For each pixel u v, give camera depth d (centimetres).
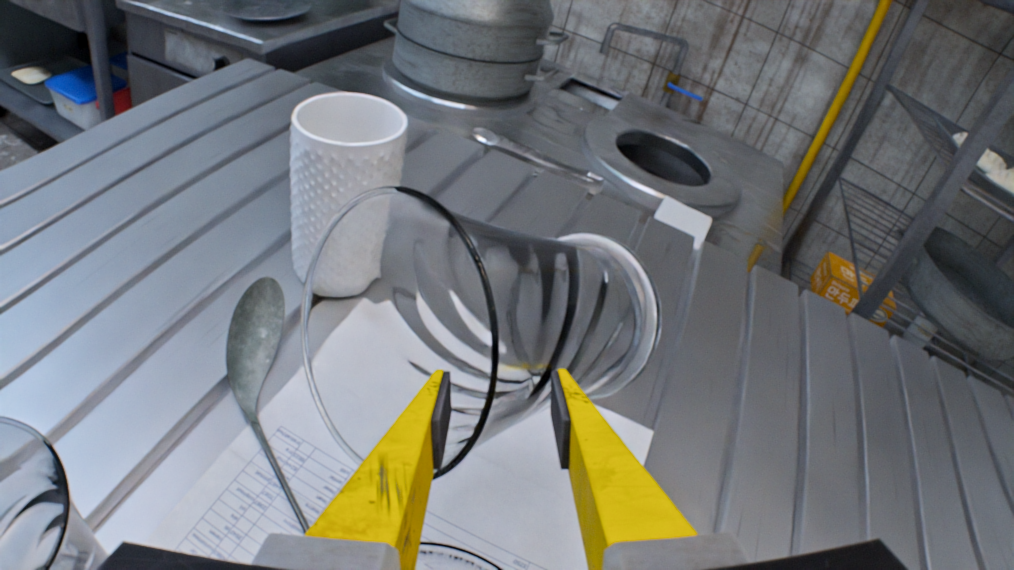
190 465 25.9
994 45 93.9
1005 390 113.8
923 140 112.0
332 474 28.0
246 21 105.4
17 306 29.2
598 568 8.7
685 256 51.5
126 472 24.3
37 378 26.1
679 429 35.8
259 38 99.0
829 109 117.2
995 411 45.3
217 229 39.7
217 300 34.7
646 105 130.9
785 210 134.4
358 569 7.0
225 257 37.8
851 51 110.1
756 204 105.1
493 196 51.5
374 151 30.9
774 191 112.5
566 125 110.2
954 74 100.8
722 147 123.2
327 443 29.3
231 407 29.3
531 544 27.7
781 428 37.7
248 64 62.5
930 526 32.9
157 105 51.4
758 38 118.7
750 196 107.1
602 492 9.6
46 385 26.0
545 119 110.0
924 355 49.5
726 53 124.0
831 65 114.1
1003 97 51.6
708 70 128.2
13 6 171.5
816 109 121.3
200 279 35.7
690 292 47.8
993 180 60.7
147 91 121.1
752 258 89.2
